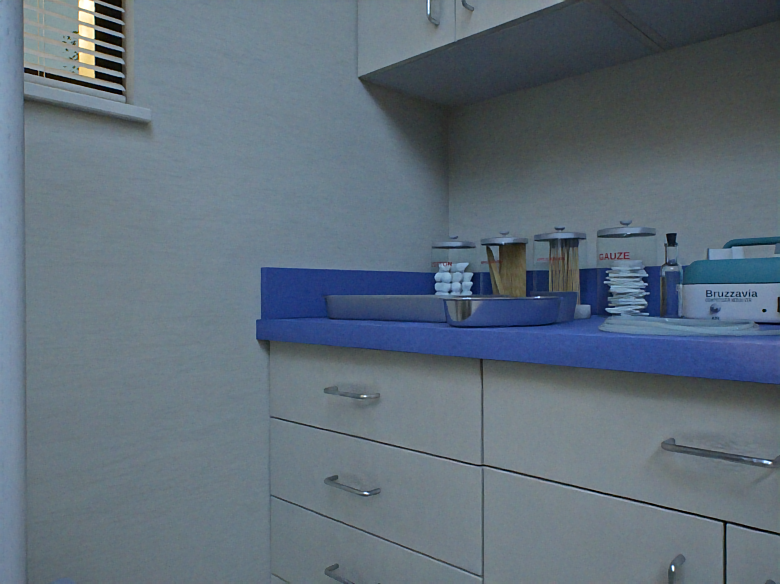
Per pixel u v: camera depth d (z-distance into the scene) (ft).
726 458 1.917
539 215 4.586
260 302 3.794
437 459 2.876
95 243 3.072
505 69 4.243
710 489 2.048
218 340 3.579
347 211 4.333
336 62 4.260
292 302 3.890
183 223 3.420
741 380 1.900
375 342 3.032
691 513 2.116
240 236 3.690
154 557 3.293
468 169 5.043
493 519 2.657
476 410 2.717
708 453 1.954
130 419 3.200
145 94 3.262
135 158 3.222
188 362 3.440
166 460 3.344
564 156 4.440
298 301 3.926
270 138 3.852
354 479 3.280
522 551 2.557
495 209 4.860
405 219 4.785
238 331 3.679
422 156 4.938
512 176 4.748
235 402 3.662
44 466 2.900
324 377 3.450
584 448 2.361
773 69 3.522
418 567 2.963
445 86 4.586
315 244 4.118
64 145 2.967
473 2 3.673
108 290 3.119
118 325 3.155
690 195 3.840
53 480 2.928
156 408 3.303
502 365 2.621
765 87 3.551
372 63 4.282
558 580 2.442
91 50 3.150
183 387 3.418
